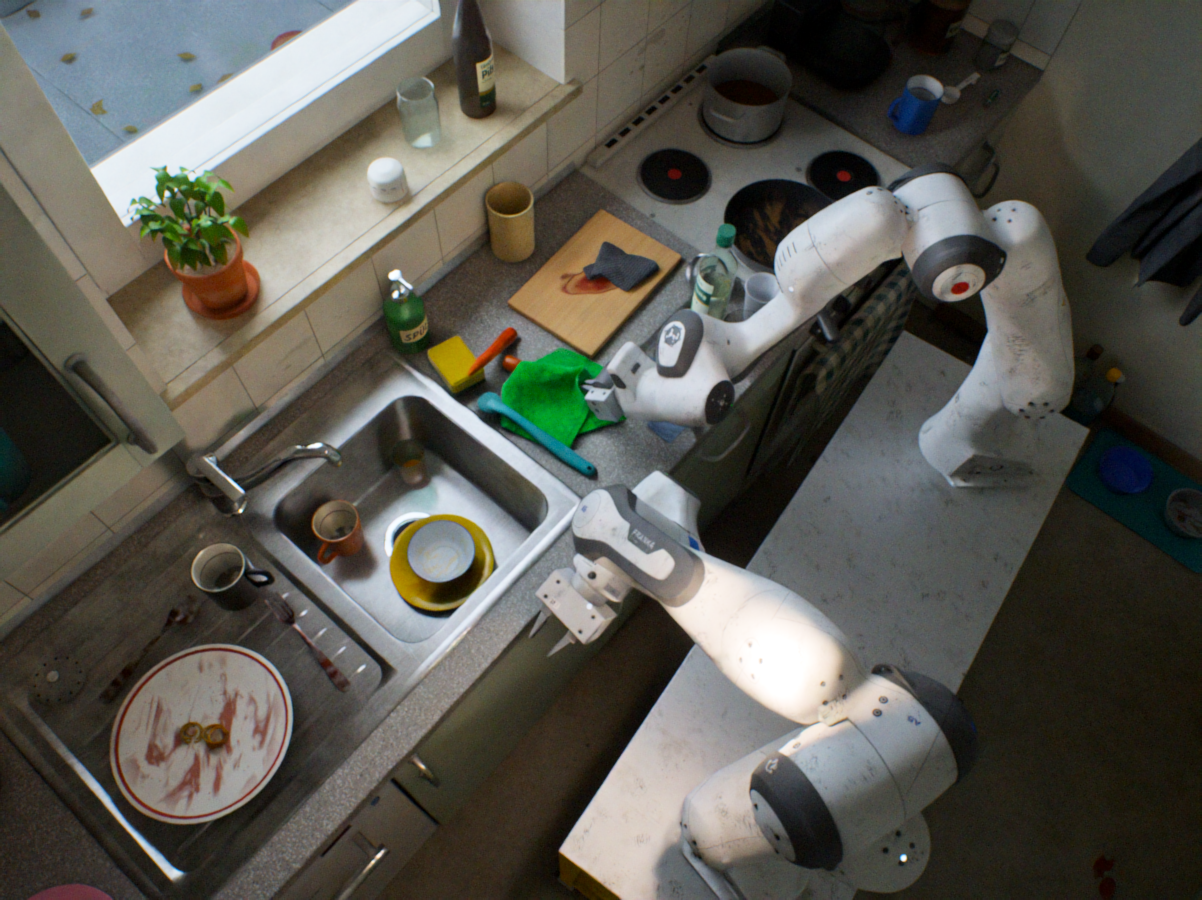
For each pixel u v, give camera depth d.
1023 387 1.399
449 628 1.454
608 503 1.086
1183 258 2.174
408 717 1.389
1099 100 2.092
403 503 1.741
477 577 1.665
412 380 1.667
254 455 1.583
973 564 1.654
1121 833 2.165
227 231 1.334
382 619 1.634
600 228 1.833
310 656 1.431
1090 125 2.145
